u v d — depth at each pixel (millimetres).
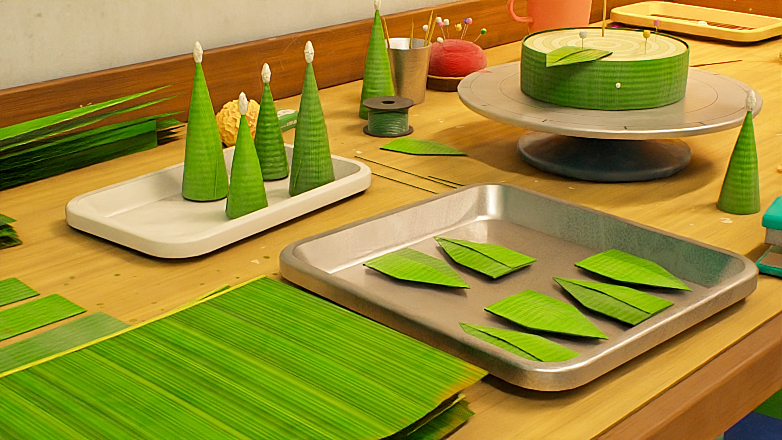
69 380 625
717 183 1017
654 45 1048
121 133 1084
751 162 934
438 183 1018
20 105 1058
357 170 1000
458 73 1315
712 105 1013
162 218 932
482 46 1533
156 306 776
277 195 984
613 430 626
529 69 1033
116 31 1132
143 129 1103
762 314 764
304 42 1297
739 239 891
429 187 1008
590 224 875
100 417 588
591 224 874
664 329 697
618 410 646
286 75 1289
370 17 1387
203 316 697
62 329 739
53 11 1076
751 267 774
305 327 680
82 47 1108
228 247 876
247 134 908
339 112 1242
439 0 1471
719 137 1152
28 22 1061
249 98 1258
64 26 1089
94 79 1108
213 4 1210
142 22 1151
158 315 762
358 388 613
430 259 836
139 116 1157
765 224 813
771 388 738
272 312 700
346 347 656
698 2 1829
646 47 1040
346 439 564
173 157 1090
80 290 801
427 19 1439
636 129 941
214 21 1217
